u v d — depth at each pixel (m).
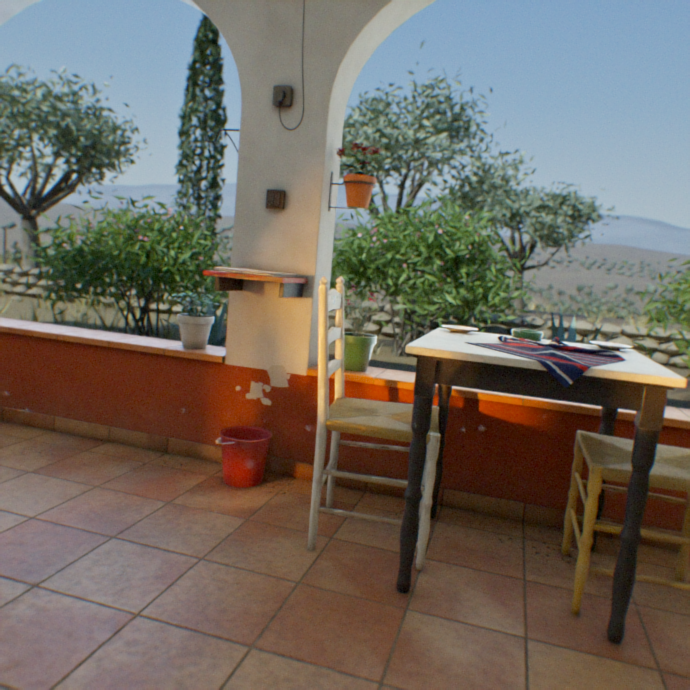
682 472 1.677
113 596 1.592
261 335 2.590
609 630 1.587
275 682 1.320
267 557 1.877
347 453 2.532
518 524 2.313
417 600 1.706
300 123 2.396
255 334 2.598
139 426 2.816
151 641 1.422
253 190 2.534
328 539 2.040
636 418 1.535
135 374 2.793
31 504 2.106
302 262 2.504
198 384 2.703
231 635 1.471
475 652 1.490
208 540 1.955
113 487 2.322
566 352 1.775
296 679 1.336
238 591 1.670
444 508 2.407
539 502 2.325
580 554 1.684
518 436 2.323
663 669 1.489
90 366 2.861
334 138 2.518
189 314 2.857
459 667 1.427
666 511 2.198
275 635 1.487
